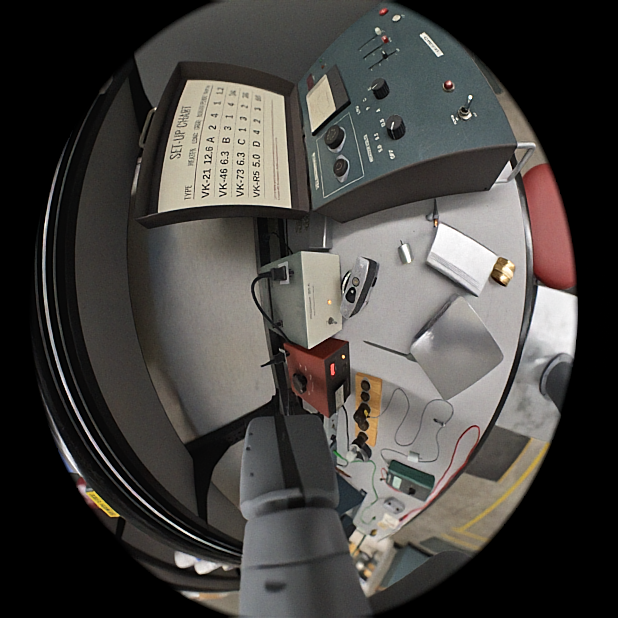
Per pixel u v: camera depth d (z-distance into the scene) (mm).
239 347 514
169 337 335
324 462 89
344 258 343
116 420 79
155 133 85
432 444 183
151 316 292
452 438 146
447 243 136
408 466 226
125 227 173
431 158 80
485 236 98
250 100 168
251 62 135
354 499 353
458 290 152
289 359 422
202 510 151
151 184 121
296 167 257
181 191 155
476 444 96
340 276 364
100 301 100
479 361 104
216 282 446
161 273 311
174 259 338
